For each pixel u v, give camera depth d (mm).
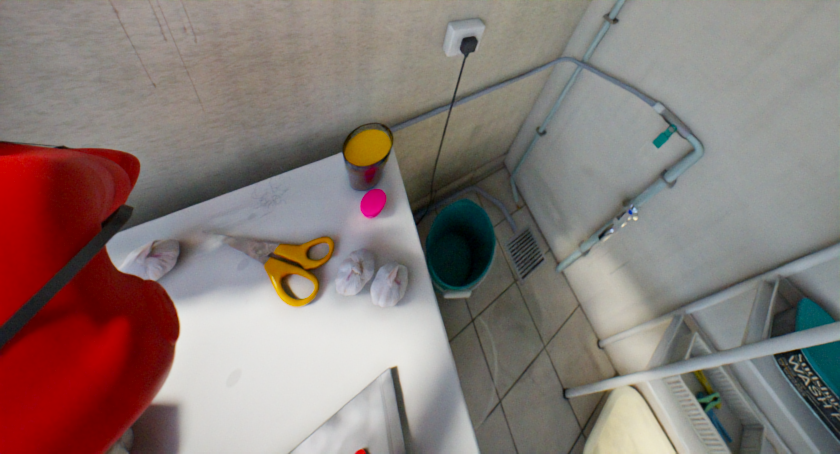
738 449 624
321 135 620
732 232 687
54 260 131
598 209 1016
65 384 121
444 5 593
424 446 331
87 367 126
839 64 528
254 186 473
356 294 411
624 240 938
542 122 1227
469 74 808
